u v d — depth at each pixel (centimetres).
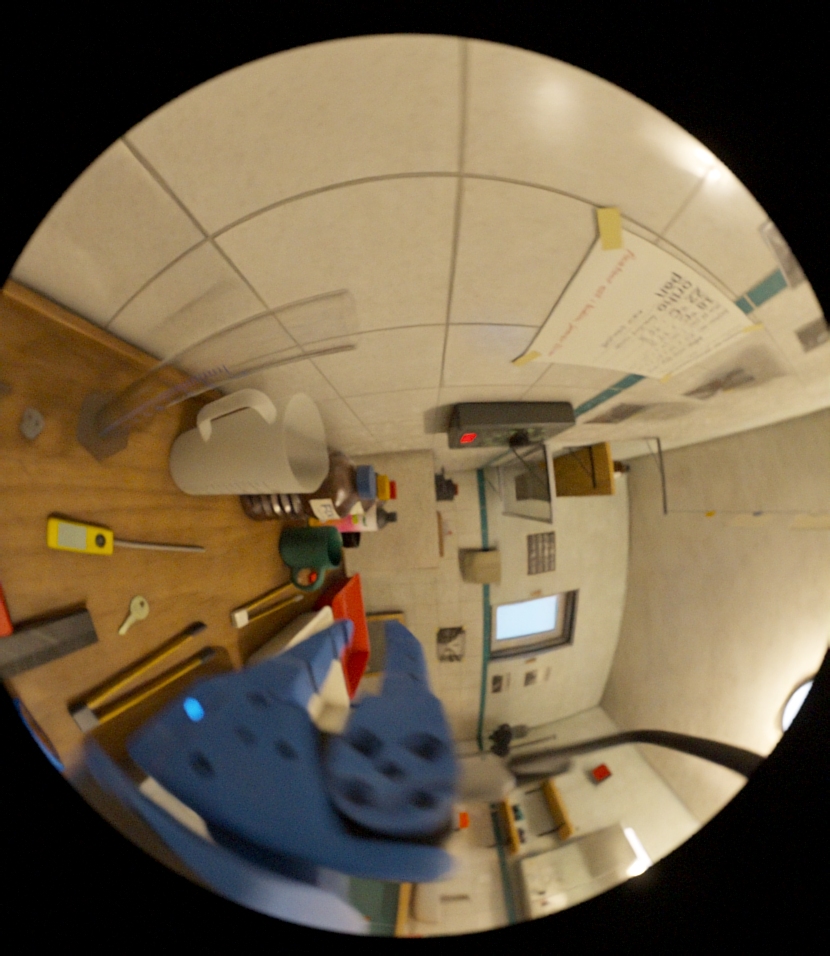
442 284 15.9
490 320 20.4
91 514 10.0
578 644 143.7
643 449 104.6
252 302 14.5
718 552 61.7
